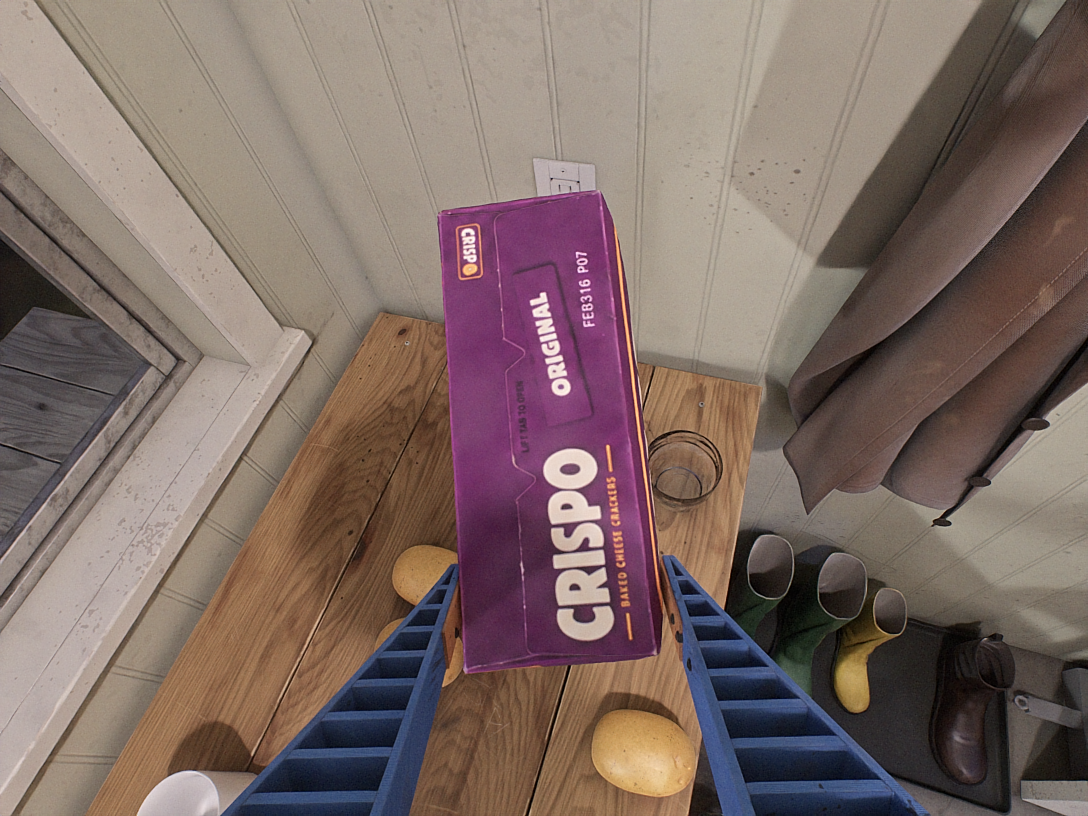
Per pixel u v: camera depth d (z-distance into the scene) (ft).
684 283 2.446
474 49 1.885
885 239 1.988
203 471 2.227
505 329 0.680
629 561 0.609
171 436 2.326
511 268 0.696
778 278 2.269
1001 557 3.479
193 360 2.480
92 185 1.713
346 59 2.064
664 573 0.634
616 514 0.620
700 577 2.276
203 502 2.219
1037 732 4.225
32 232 1.844
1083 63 1.065
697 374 2.754
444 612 0.587
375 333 3.103
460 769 2.032
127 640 2.188
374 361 3.006
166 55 1.861
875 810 0.377
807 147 1.810
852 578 3.931
